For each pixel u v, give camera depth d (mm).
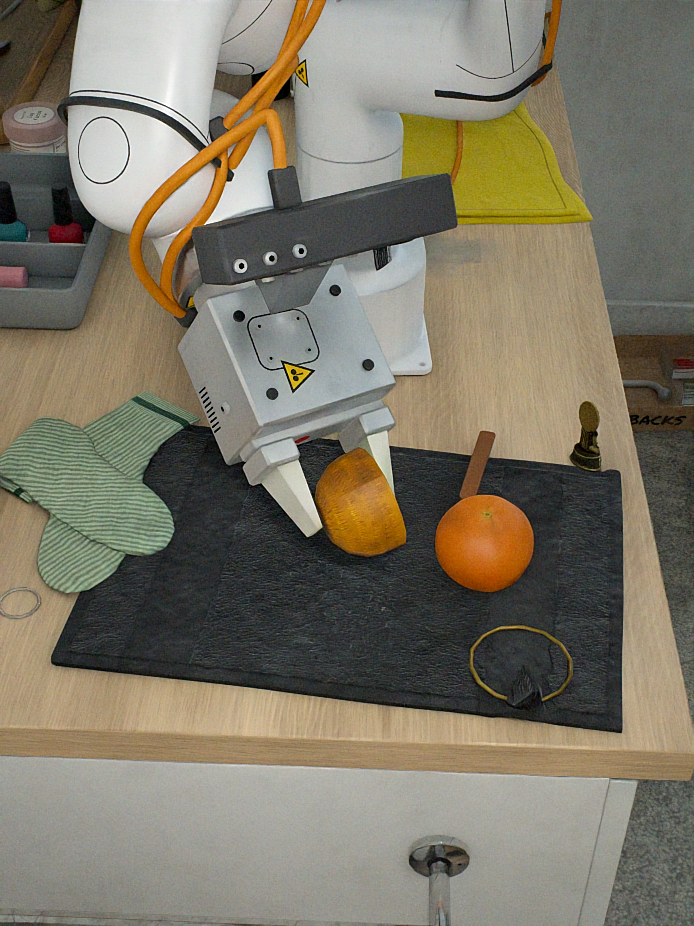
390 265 1033
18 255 1149
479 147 1360
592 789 800
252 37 678
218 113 680
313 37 919
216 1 635
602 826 827
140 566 885
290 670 816
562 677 813
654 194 2222
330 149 958
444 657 825
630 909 1534
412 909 890
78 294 1092
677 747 777
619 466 974
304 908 894
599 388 1048
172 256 678
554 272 1180
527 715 788
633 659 829
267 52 698
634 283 2333
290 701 801
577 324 1117
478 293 1153
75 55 656
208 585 871
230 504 933
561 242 1220
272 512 927
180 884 882
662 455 2170
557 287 1161
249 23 667
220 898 891
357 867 862
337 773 801
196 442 986
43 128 1295
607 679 812
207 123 651
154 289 683
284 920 804
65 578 872
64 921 801
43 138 1301
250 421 658
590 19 2039
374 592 868
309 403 663
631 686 812
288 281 647
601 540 907
